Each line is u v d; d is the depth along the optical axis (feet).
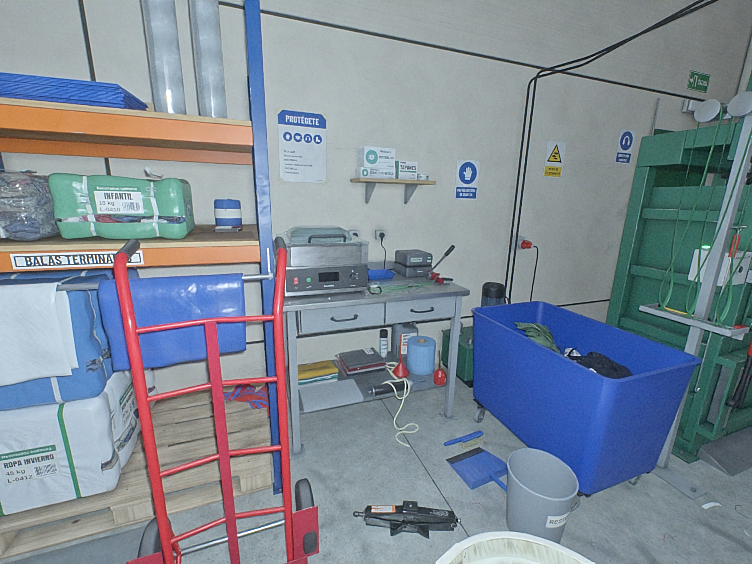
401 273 7.519
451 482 5.523
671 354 5.090
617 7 8.837
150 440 3.166
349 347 8.376
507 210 9.101
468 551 3.547
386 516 4.661
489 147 8.460
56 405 4.219
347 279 5.823
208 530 4.644
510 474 4.504
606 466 4.662
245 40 6.164
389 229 8.022
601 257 10.824
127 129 3.605
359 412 7.281
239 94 6.325
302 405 6.191
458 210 8.566
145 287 3.710
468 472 5.719
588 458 4.587
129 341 2.906
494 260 9.338
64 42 5.336
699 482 5.632
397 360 8.003
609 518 4.951
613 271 11.184
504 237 9.275
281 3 6.227
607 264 11.001
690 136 5.966
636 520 4.929
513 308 7.140
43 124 3.364
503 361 5.991
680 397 4.833
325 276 5.666
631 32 9.183
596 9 8.627
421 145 7.818
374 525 4.697
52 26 5.248
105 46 5.516
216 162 6.303
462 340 8.487
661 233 6.713
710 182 11.902
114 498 4.573
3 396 3.918
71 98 3.511
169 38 3.797
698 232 6.153
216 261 4.213
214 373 3.313
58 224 3.773
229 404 6.691
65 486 4.391
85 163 5.770
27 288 3.376
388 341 8.735
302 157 6.966
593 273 10.866
